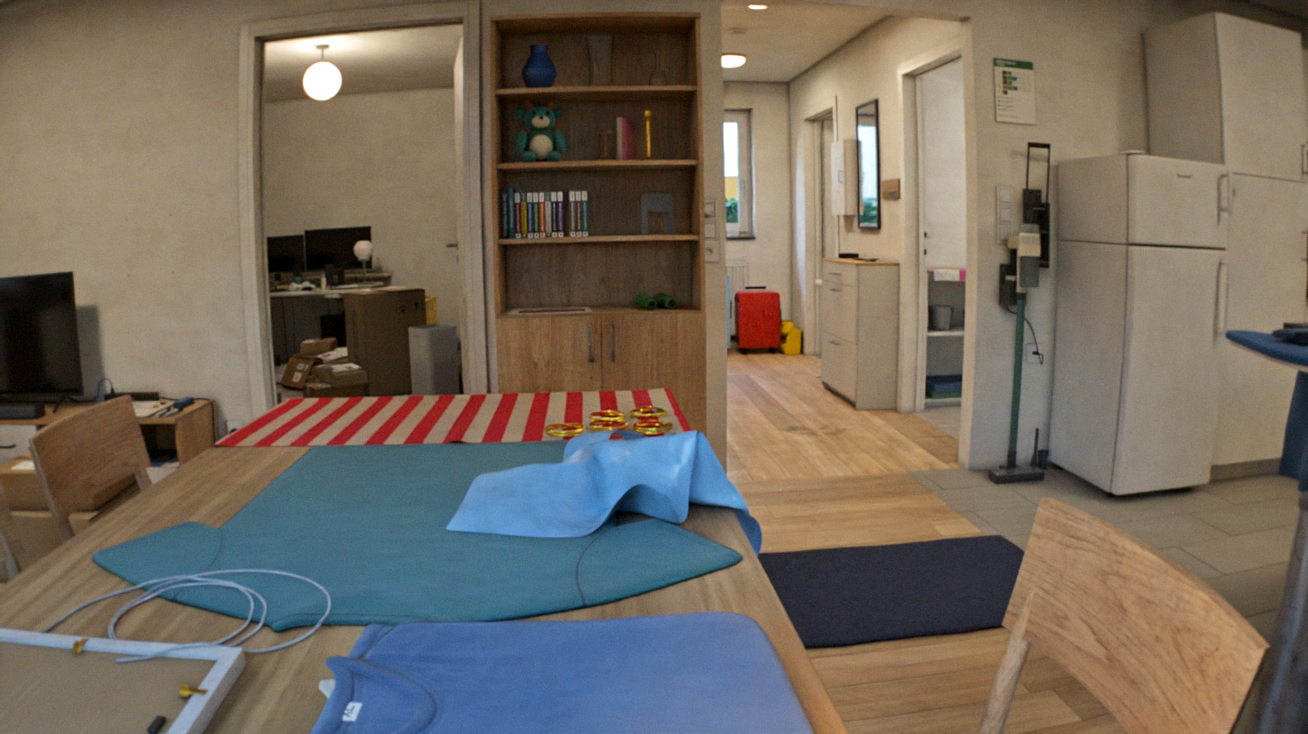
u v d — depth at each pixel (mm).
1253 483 3252
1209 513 2948
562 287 3475
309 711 615
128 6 3156
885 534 3033
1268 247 3105
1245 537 2655
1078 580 815
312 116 7189
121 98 3227
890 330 5049
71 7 3125
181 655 658
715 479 1125
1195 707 571
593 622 676
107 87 3211
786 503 3437
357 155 7282
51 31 3134
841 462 4005
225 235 3373
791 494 3552
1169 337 3058
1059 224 3567
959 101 5191
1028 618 882
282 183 7268
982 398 3723
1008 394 3729
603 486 1131
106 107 3227
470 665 612
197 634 730
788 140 7526
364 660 614
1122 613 732
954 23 3898
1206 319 3060
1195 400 3115
